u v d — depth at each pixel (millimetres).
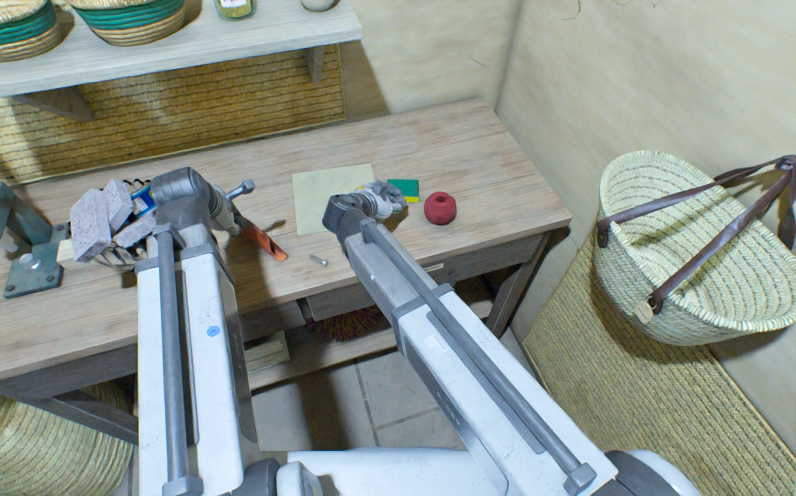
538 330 1433
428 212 936
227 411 379
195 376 397
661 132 768
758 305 626
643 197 770
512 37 1147
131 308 839
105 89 921
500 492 411
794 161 539
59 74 661
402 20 1013
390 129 1175
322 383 1549
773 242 605
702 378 813
